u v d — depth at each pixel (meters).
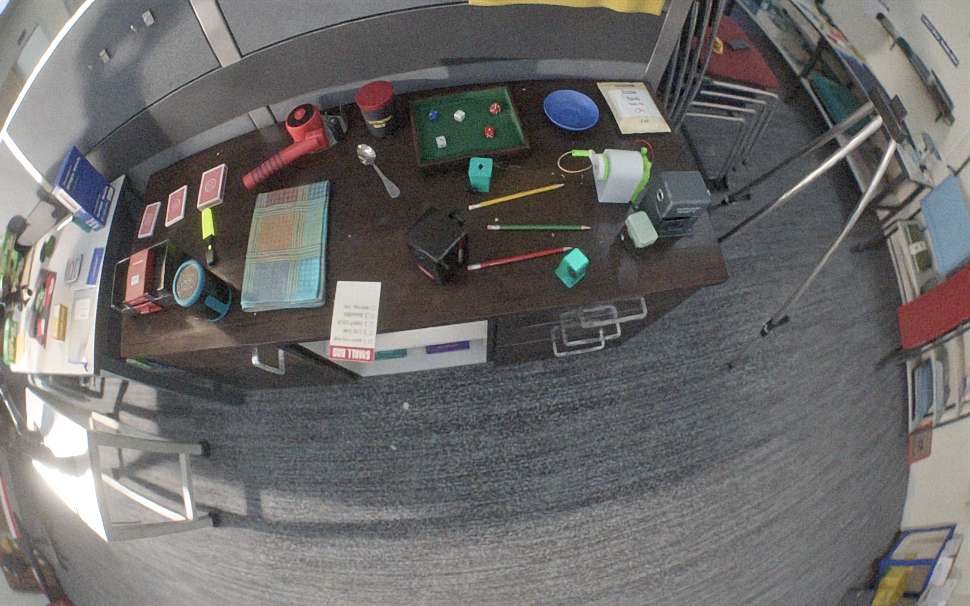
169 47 0.442
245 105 0.691
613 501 1.275
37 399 0.522
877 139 1.525
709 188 1.553
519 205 0.710
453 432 1.350
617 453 1.330
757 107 1.898
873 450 1.245
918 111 0.914
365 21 0.588
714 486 1.276
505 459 1.325
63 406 0.809
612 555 1.205
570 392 1.398
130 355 0.602
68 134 0.417
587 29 0.675
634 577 1.169
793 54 1.657
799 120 1.914
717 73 0.979
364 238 0.687
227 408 1.335
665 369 1.423
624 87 0.785
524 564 1.200
